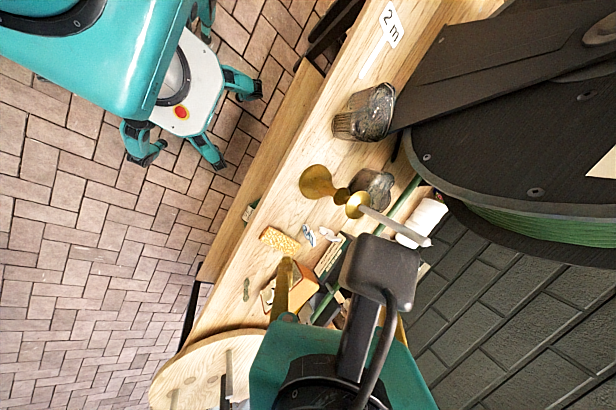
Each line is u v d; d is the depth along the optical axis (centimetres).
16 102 66.1
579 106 18.2
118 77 19.7
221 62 82.2
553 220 23.2
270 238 40.5
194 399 52.6
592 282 36.6
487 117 24.5
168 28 20.7
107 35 18.2
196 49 49.3
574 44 18.9
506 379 40.8
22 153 72.5
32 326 103.1
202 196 105.7
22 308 97.0
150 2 18.3
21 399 121.5
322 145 36.5
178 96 51.8
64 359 119.9
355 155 40.6
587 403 32.9
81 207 87.0
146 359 147.2
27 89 65.7
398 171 48.2
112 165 84.3
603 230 21.5
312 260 51.5
